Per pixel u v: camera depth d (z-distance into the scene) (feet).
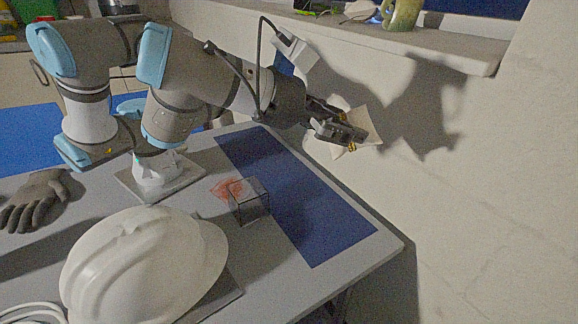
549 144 1.156
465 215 1.585
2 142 3.187
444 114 1.514
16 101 4.785
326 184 2.451
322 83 2.382
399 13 1.827
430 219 1.811
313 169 2.646
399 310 2.397
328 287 1.630
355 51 1.941
